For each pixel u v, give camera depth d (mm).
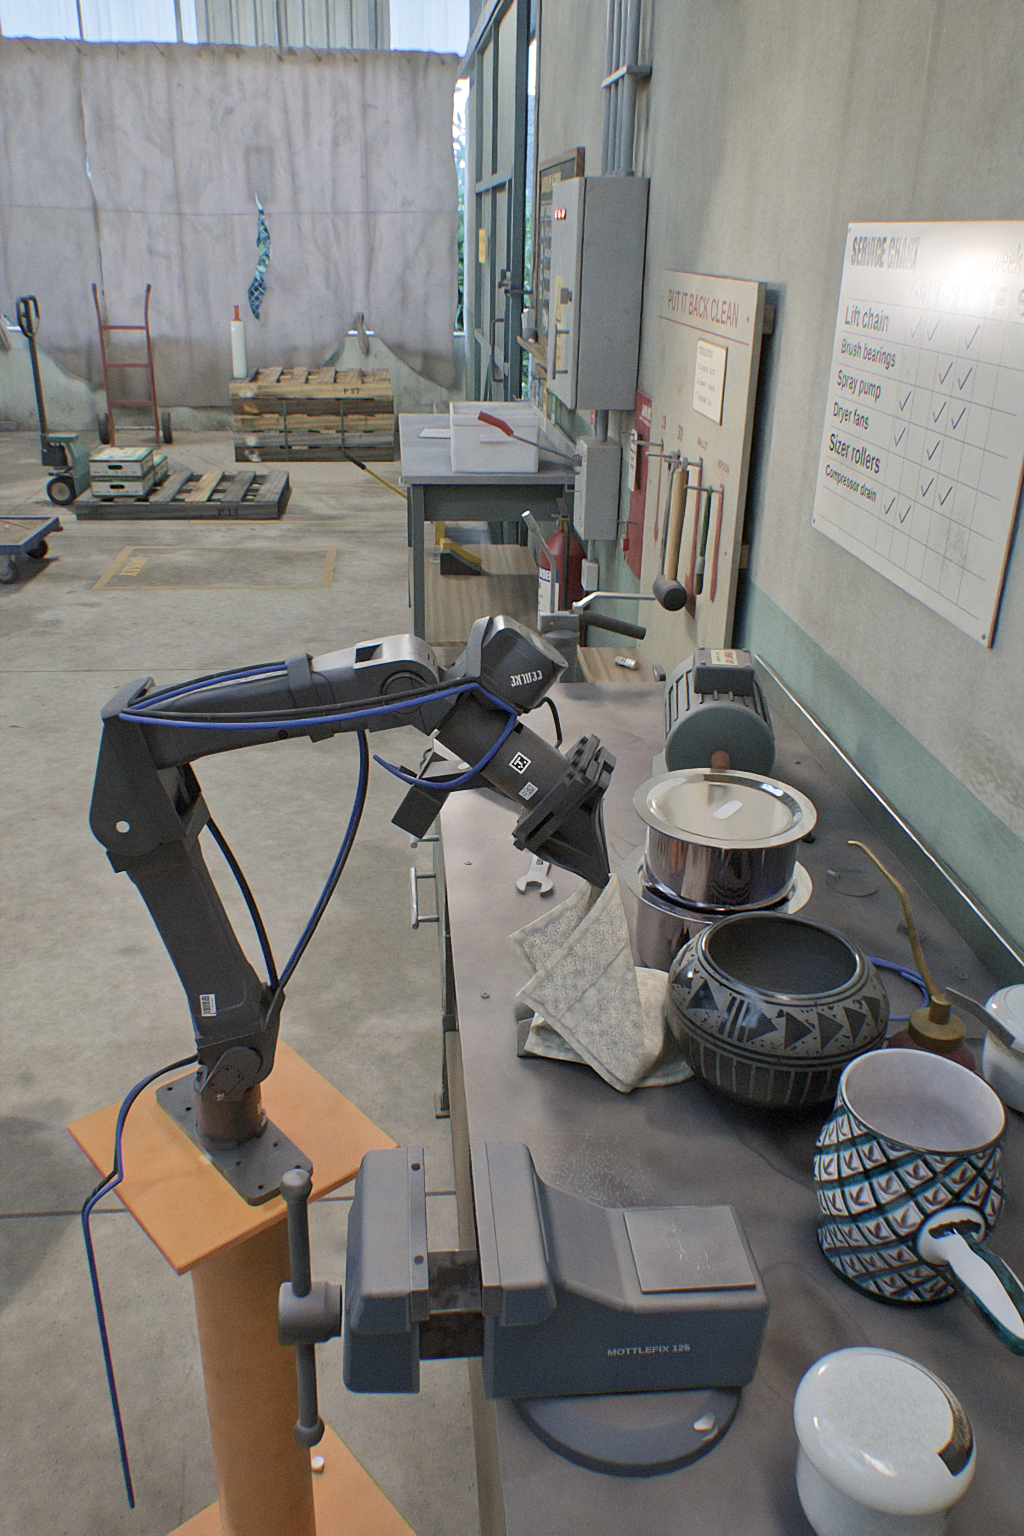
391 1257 734
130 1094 1135
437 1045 2623
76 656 4935
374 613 5567
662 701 2052
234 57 9303
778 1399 823
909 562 1513
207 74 9296
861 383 1655
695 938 1109
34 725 4250
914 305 1483
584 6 3902
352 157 9605
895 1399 710
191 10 9243
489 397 6837
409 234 9861
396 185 9696
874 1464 674
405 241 9874
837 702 1792
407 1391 771
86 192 9509
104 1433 1766
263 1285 1202
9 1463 1721
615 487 3445
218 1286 1193
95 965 2881
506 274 5609
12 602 5620
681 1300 766
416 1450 1751
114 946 2958
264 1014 1132
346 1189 2224
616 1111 1090
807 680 1921
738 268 2252
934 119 1437
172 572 6159
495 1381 775
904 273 1510
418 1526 1648
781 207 2000
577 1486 763
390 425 9094
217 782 3842
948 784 1437
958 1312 893
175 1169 1135
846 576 1746
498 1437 793
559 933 1072
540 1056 1161
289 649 5068
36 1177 2238
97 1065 2539
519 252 5385
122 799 976
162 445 9707
